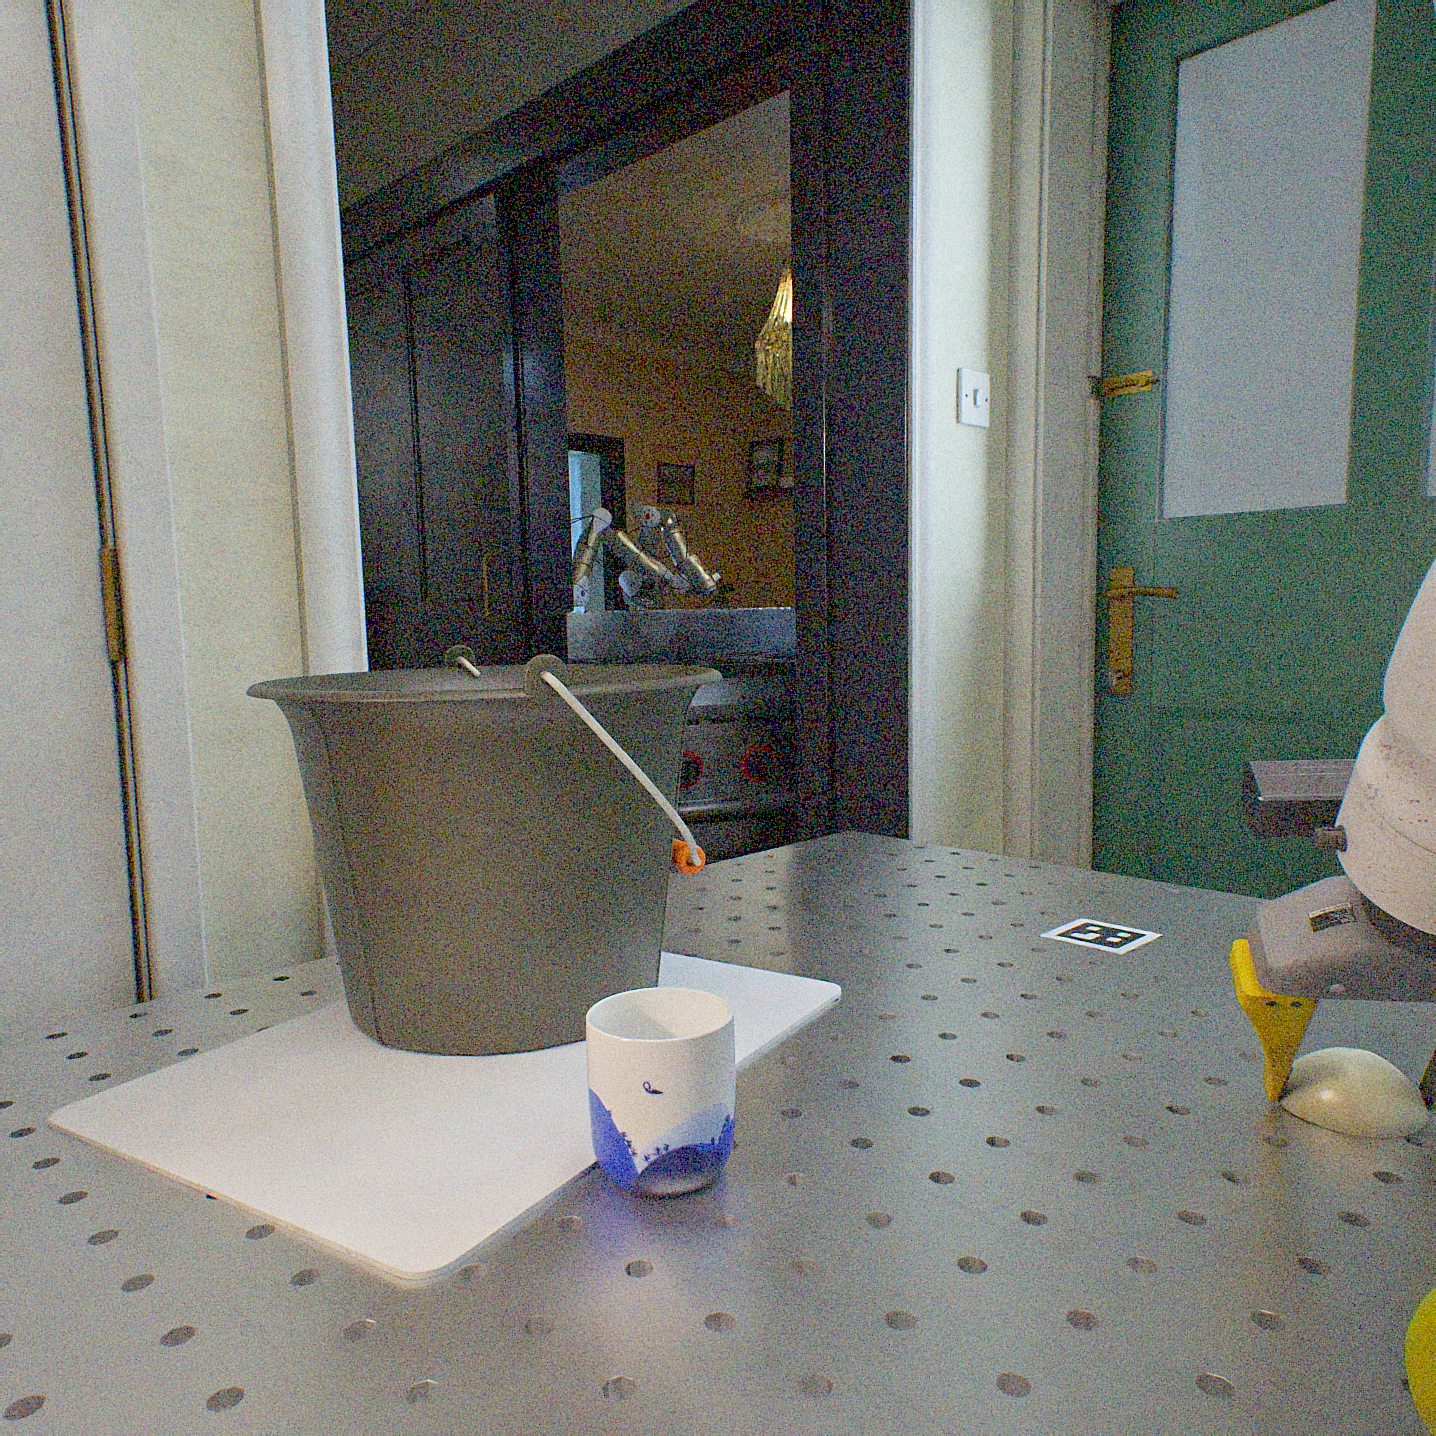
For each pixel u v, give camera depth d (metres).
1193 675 1.877
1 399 0.851
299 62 0.976
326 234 1.007
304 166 0.983
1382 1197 0.523
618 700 0.670
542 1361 0.419
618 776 0.690
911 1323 0.441
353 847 0.683
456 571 2.842
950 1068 0.671
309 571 1.005
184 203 0.931
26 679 0.873
